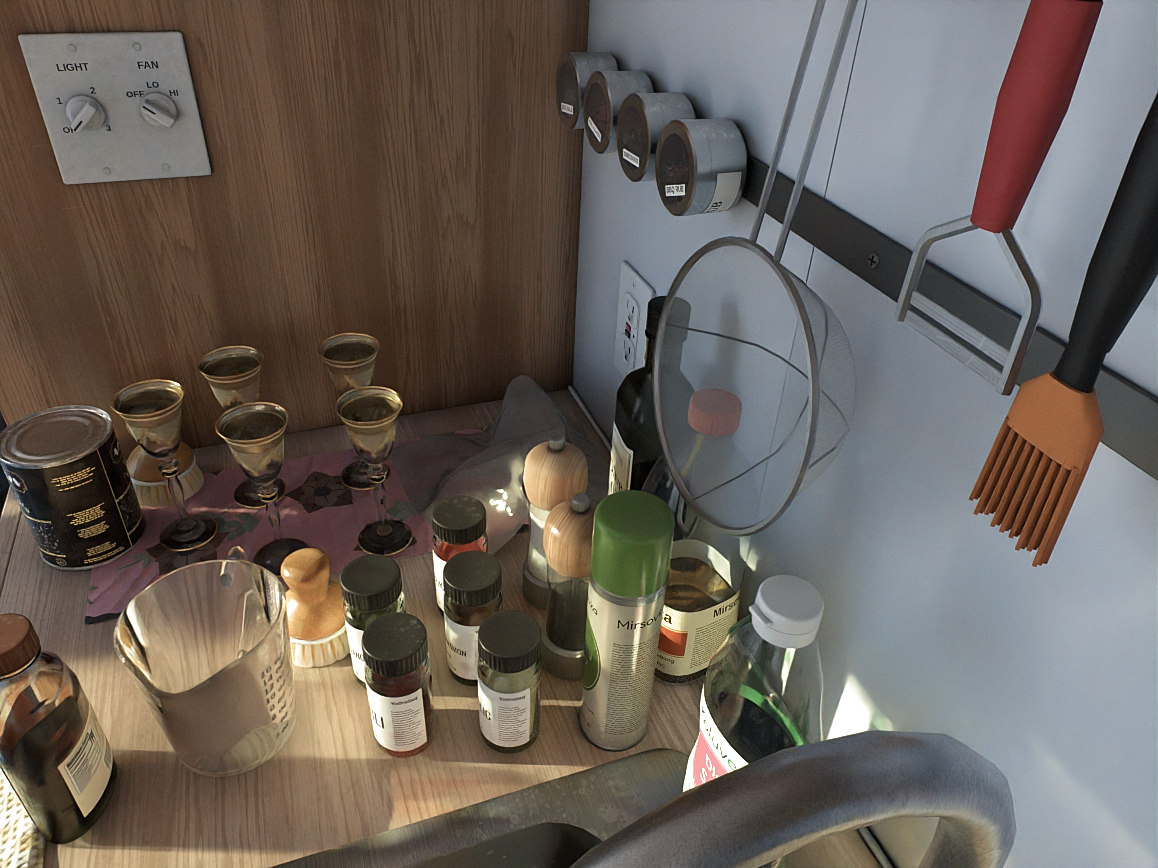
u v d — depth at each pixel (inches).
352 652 24.61
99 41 25.85
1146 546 13.39
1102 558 14.19
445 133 31.30
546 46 30.83
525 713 22.81
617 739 23.66
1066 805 15.83
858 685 21.65
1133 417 13.05
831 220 19.23
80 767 20.54
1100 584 14.32
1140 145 9.69
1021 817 16.98
